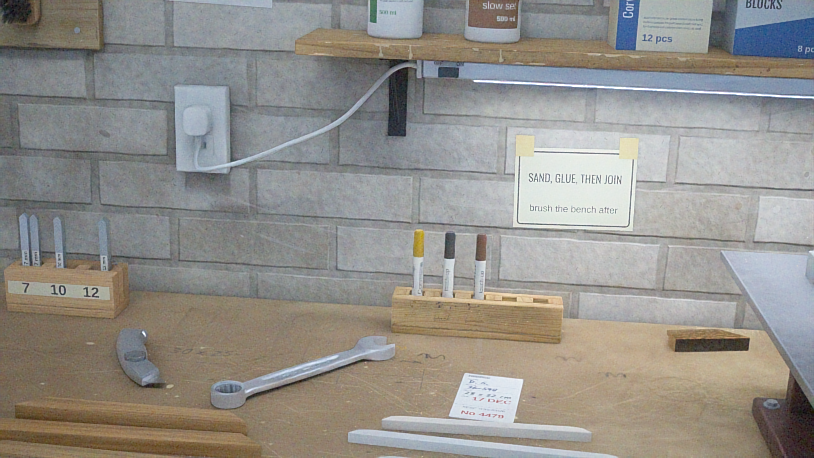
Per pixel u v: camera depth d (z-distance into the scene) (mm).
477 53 1233
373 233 1462
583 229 1433
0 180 1493
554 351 1343
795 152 1377
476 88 1394
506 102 1395
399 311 1376
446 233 1361
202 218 1480
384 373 1260
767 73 1207
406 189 1441
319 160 1441
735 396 1228
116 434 1054
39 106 1458
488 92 1394
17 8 1366
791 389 1133
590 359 1321
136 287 1518
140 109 1445
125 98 1443
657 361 1322
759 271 1179
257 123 1435
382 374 1257
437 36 1336
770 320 1029
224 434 1063
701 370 1298
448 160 1424
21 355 1273
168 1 1401
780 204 1398
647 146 1394
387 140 1425
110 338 1335
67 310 1401
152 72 1429
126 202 1484
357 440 1088
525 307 1358
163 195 1476
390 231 1459
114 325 1377
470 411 1167
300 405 1169
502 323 1367
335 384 1226
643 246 1431
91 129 1460
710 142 1384
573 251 1442
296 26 1394
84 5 1395
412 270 1381
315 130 1430
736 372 1295
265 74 1416
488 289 1469
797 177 1386
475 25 1276
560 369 1288
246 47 1408
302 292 1496
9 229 1513
